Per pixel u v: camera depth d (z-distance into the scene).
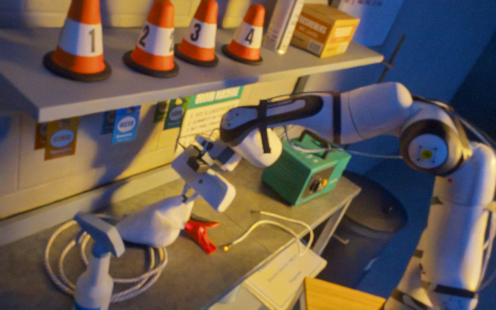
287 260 1.748
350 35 1.298
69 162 1.002
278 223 1.325
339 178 1.698
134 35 0.868
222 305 1.468
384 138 3.703
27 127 0.860
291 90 1.716
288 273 1.686
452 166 0.788
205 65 0.837
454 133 0.770
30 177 0.937
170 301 0.957
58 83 0.604
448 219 0.862
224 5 1.113
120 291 0.938
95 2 0.605
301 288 1.273
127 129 0.912
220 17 1.130
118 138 0.908
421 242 1.016
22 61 0.625
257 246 1.204
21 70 0.602
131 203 1.190
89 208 1.100
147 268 1.015
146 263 1.027
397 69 2.770
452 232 0.864
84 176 1.066
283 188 1.425
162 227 1.045
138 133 1.135
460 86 5.655
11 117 0.819
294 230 1.321
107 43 0.787
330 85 2.015
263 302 1.527
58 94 0.578
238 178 1.468
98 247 0.737
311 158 1.401
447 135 0.757
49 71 0.625
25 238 0.977
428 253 0.909
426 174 4.272
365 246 1.930
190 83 0.752
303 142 1.485
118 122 0.881
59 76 0.621
